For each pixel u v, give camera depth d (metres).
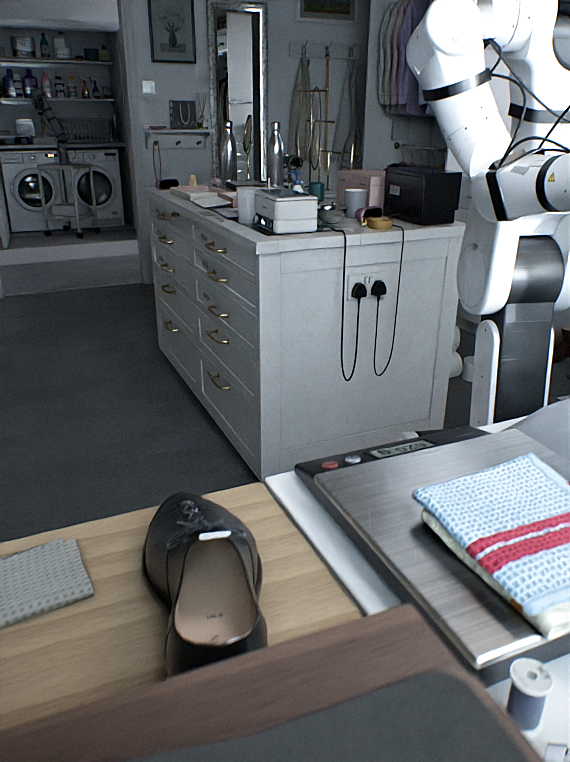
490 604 0.466
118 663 0.470
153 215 3.048
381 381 2.257
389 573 0.530
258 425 2.125
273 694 0.279
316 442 2.236
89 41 7.030
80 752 0.253
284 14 4.651
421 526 0.553
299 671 0.291
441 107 1.024
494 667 0.439
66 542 0.583
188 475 2.380
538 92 1.052
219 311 2.340
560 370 3.365
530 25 0.997
